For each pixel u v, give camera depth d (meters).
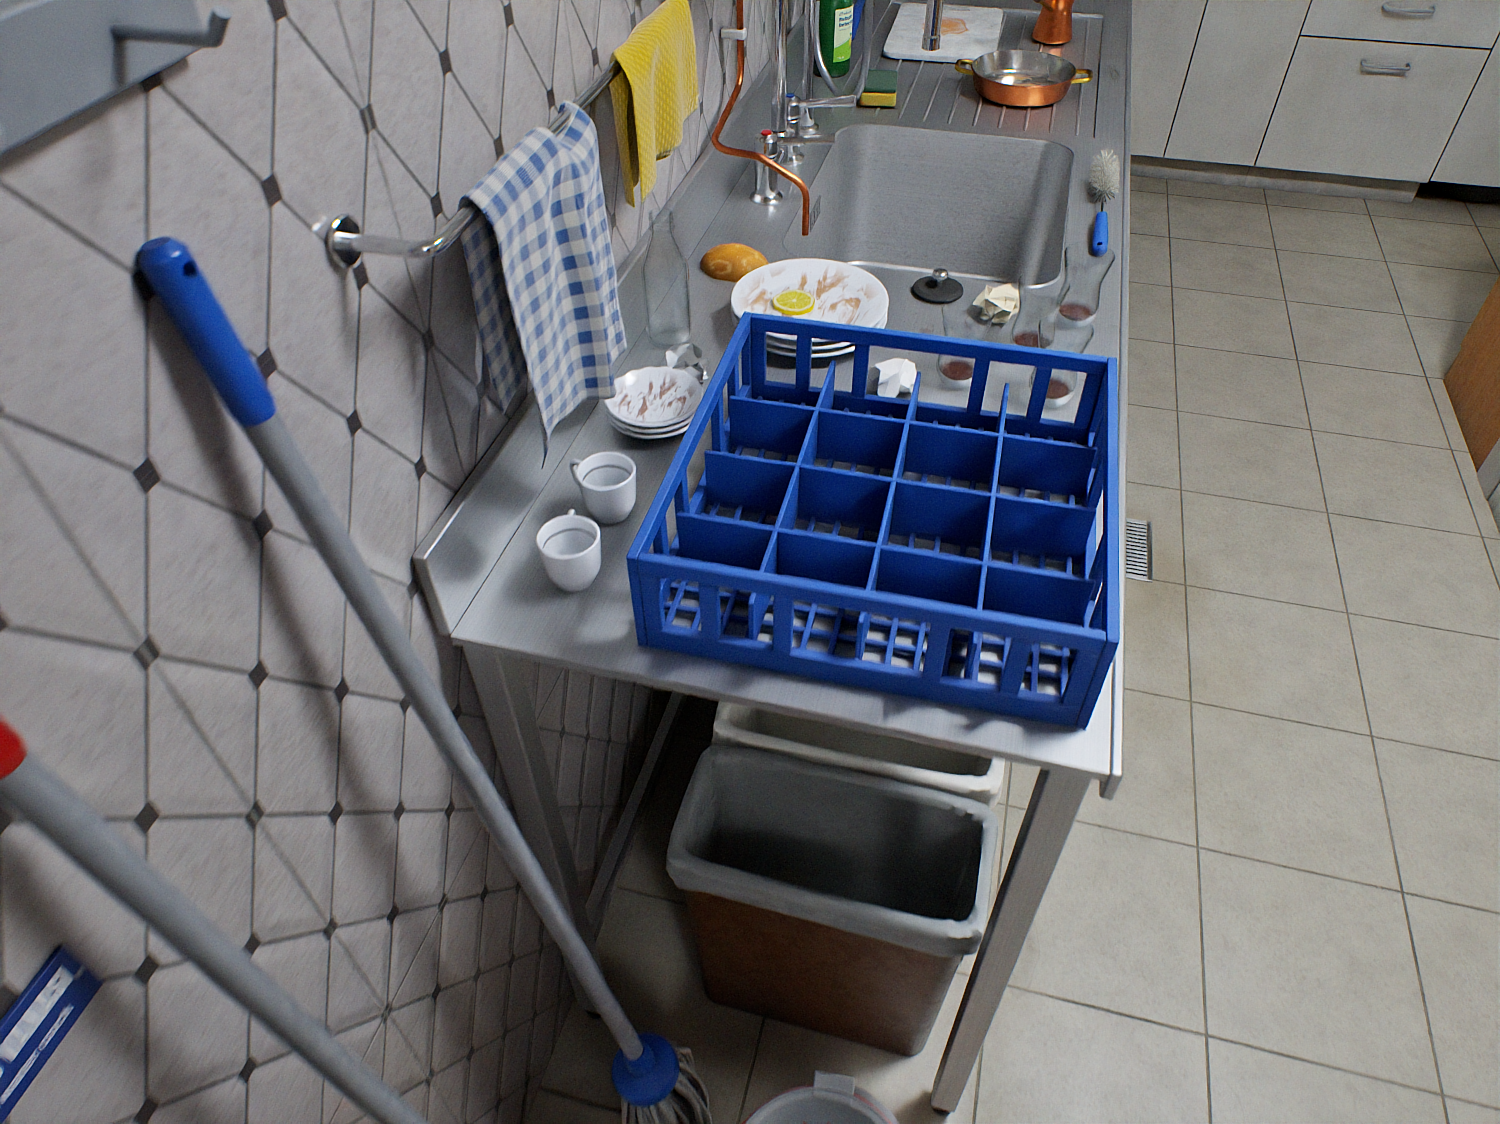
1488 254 3.245
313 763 0.789
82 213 0.508
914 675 0.865
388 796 0.912
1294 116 3.350
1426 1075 1.504
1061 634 0.785
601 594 0.974
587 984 1.108
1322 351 2.862
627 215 1.223
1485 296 3.064
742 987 1.503
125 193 0.530
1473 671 2.044
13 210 0.473
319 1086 0.886
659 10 1.025
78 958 0.588
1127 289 1.368
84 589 0.550
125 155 0.526
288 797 0.765
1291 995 1.589
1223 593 2.202
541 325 0.843
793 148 1.644
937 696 0.873
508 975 1.293
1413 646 2.091
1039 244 1.813
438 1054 1.123
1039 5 2.226
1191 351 2.868
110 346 0.538
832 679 0.892
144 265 0.538
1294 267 3.198
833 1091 1.227
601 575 0.992
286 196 0.648
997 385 1.213
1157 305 3.044
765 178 1.530
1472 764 1.888
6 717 0.517
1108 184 1.540
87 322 0.522
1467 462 2.510
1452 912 1.683
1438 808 1.822
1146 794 1.848
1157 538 2.326
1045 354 1.055
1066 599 0.897
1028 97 1.800
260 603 0.694
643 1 1.154
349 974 0.901
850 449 1.081
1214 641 2.106
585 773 1.450
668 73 1.021
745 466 1.007
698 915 1.360
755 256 1.387
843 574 0.944
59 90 0.467
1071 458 1.020
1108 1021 1.563
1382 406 2.676
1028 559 1.003
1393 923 1.671
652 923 1.682
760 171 1.525
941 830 1.350
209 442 0.621
